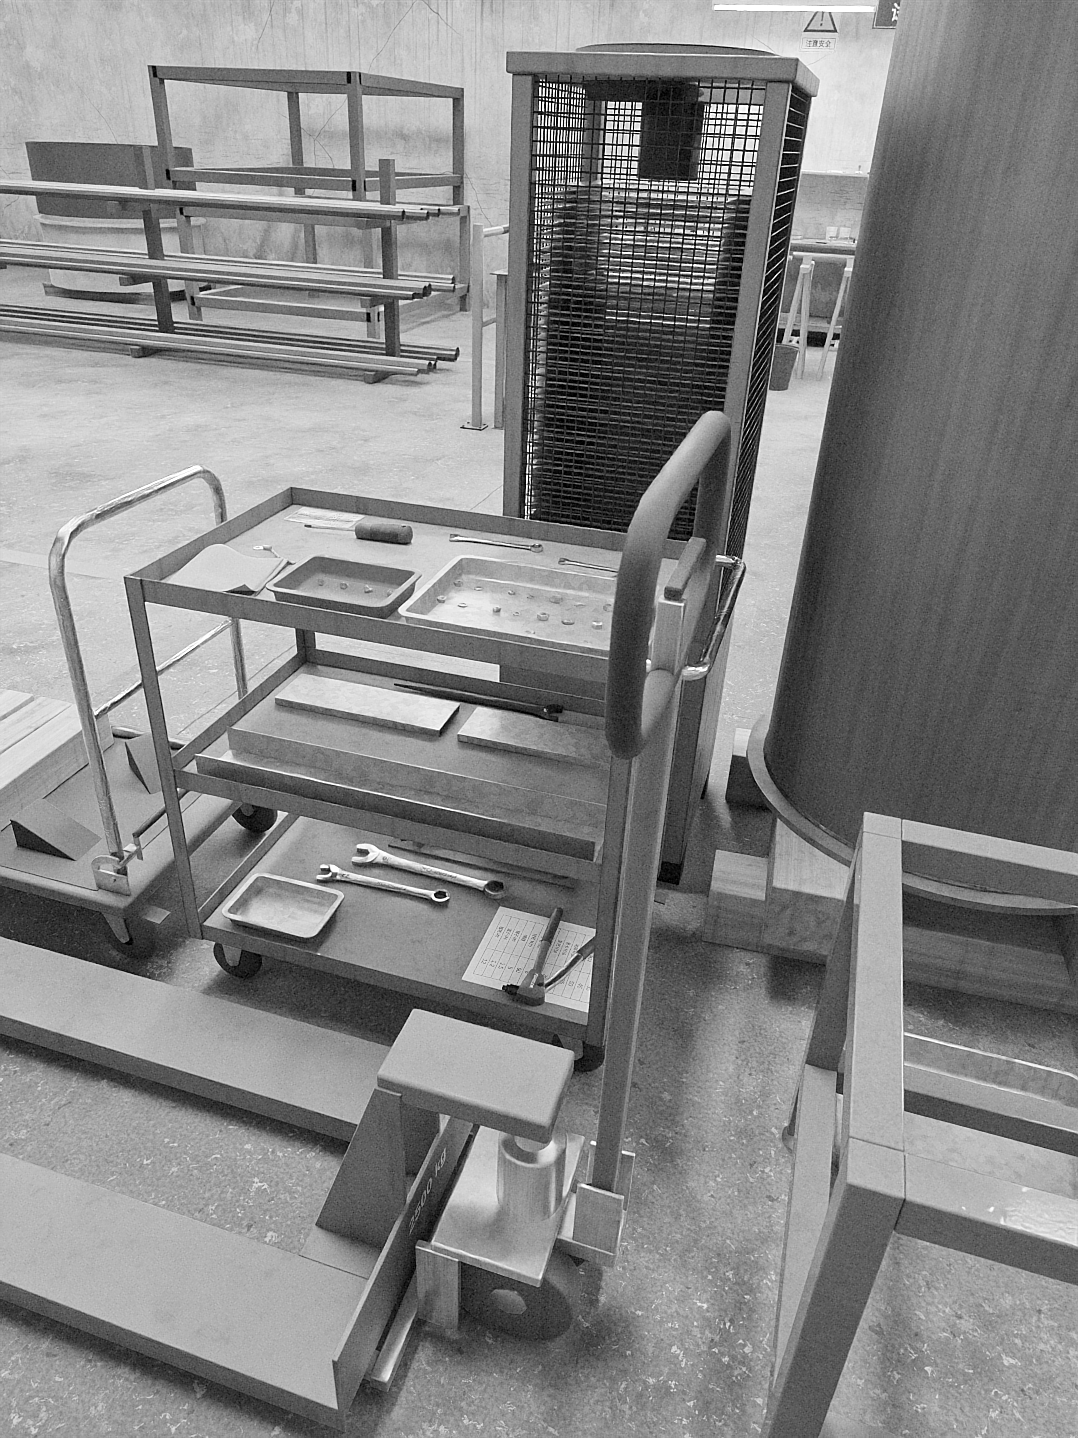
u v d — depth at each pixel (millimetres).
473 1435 1283
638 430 1812
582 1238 1302
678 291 1641
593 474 1832
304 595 1469
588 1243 1303
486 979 1796
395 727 1880
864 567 1712
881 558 1676
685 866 2313
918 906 2006
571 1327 1404
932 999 1978
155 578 1569
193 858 2268
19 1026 1742
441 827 1597
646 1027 1887
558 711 1947
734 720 2911
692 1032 1880
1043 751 1660
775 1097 1759
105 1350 1354
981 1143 1692
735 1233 1535
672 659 892
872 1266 921
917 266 1494
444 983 1784
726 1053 1840
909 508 1606
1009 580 1547
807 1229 1321
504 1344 1381
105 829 1816
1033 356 1405
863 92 8031
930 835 1333
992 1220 853
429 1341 1381
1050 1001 1953
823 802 1935
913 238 1492
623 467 1858
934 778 1747
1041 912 1779
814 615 1870
